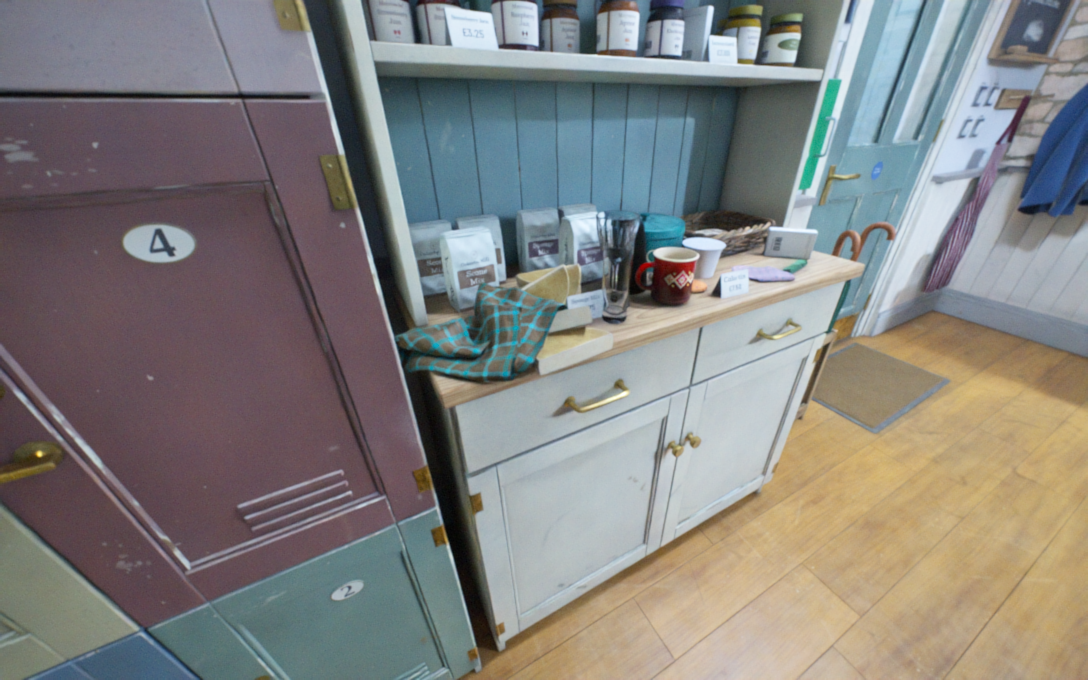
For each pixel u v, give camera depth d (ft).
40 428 1.190
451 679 3.008
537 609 3.293
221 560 1.667
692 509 3.976
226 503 1.593
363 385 1.627
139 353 1.247
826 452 5.407
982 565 4.041
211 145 1.101
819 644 3.456
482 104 2.692
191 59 1.014
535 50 2.208
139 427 1.334
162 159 1.067
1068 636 3.488
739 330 2.902
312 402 1.582
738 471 4.118
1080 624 3.568
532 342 1.942
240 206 1.209
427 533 2.189
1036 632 3.517
